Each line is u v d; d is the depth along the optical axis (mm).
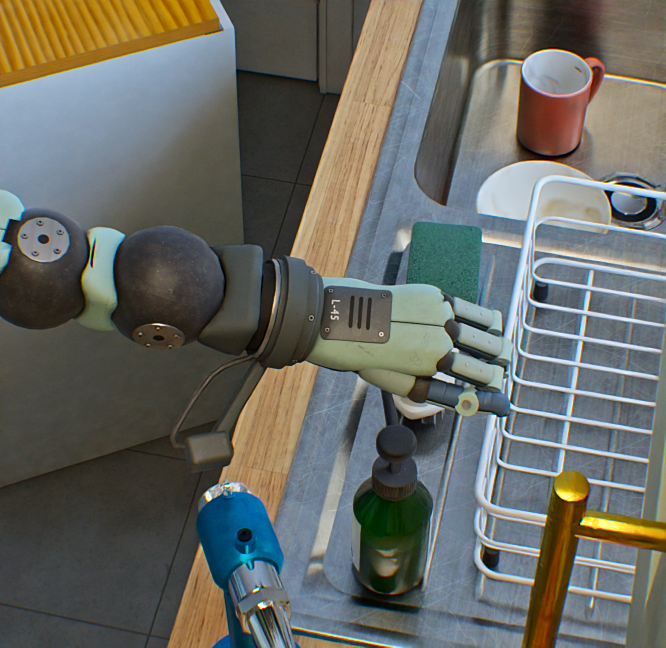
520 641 1312
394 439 1228
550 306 1510
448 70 1788
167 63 2010
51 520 2456
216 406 2549
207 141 2133
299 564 1356
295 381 1479
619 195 1863
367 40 1773
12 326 2241
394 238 1587
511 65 2004
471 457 1434
